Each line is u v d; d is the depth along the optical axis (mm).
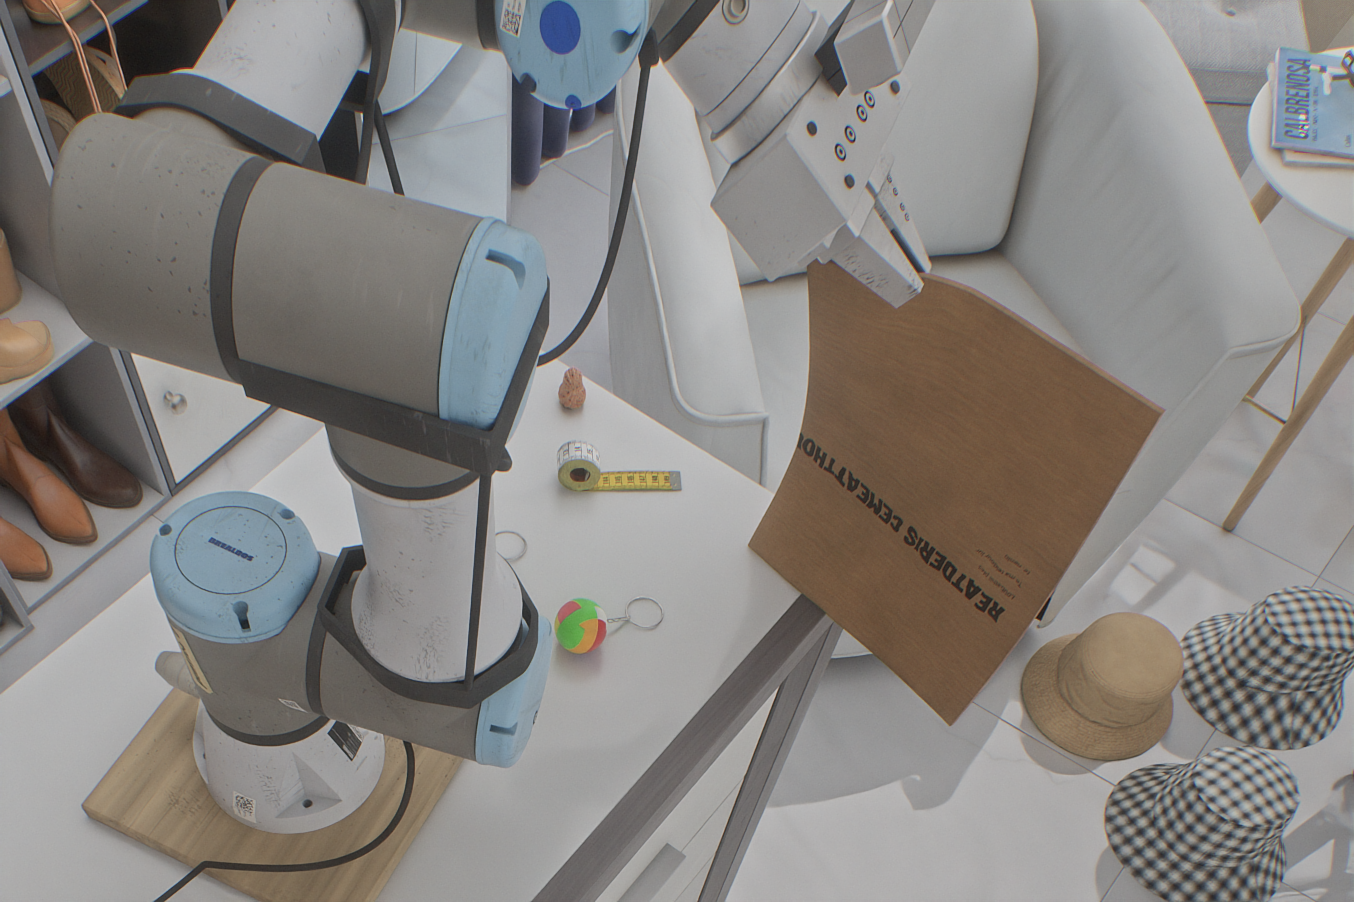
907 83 647
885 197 656
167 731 832
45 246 1784
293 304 422
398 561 538
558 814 834
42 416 2084
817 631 931
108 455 2145
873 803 1977
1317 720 2034
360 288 416
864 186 617
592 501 953
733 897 1896
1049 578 757
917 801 1981
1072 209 1798
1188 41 2192
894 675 2085
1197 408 1656
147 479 2159
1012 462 722
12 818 817
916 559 836
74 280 439
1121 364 1731
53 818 819
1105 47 1731
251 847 797
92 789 829
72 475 2131
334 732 755
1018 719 2055
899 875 1923
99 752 841
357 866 794
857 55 555
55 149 1637
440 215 422
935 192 1821
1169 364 1656
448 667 601
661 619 906
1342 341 1934
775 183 605
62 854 808
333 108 509
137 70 1931
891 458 798
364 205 420
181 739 830
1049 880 1928
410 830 808
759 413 1505
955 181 1818
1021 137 1825
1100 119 1745
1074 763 2021
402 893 804
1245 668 1996
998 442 720
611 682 882
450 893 806
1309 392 2008
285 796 774
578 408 993
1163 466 1752
